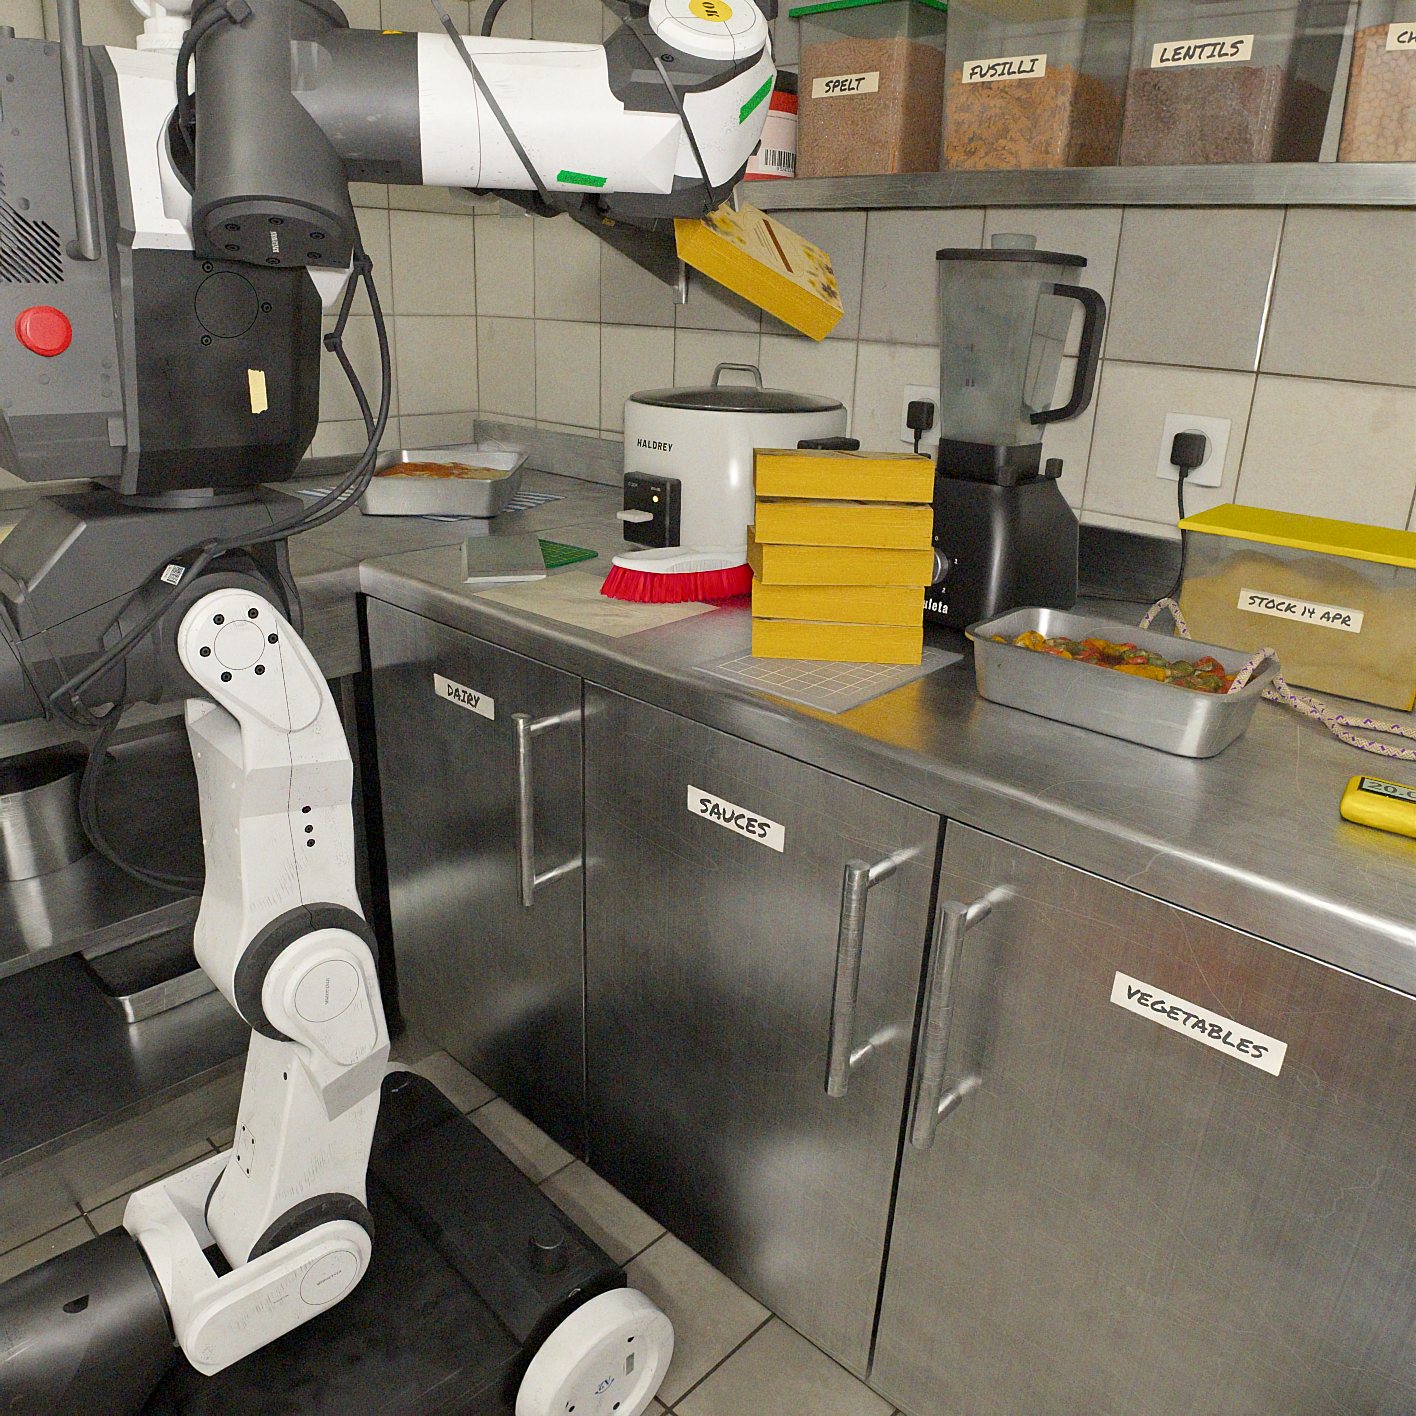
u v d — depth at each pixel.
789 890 1.076
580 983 1.373
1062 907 0.867
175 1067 1.583
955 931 0.874
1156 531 1.436
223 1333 1.057
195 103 0.688
